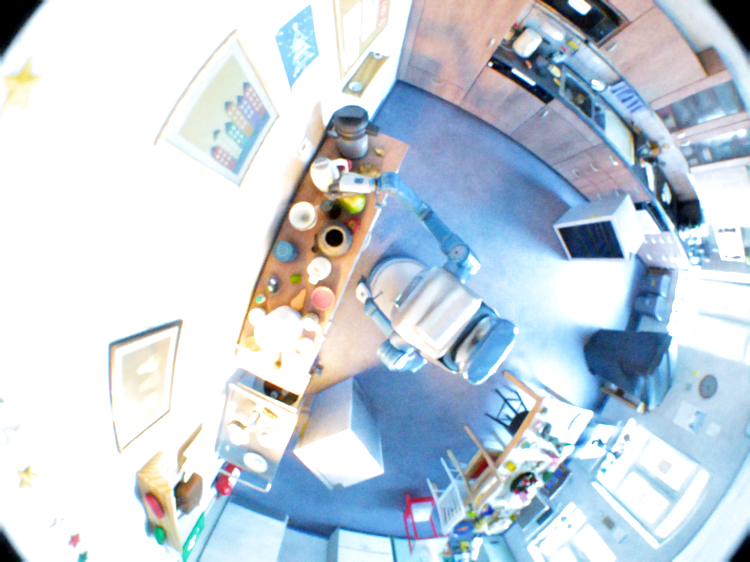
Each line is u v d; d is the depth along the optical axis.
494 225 2.251
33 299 0.145
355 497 2.517
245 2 0.253
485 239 2.261
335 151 1.270
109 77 0.135
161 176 0.397
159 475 0.574
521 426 1.818
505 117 1.824
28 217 0.105
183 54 0.243
